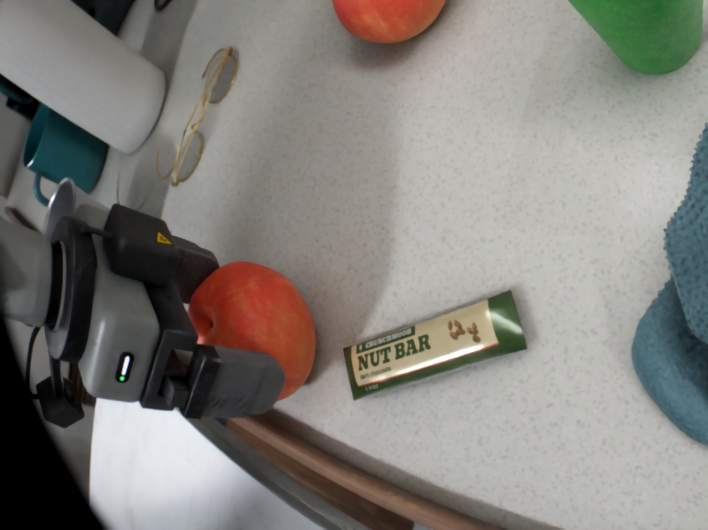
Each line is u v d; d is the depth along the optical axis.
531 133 0.334
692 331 0.248
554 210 0.312
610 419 0.263
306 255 0.336
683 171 0.306
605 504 0.245
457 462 0.266
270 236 0.349
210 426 0.349
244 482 0.301
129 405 0.346
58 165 0.383
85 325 0.154
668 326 0.259
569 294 0.293
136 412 0.342
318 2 0.434
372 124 0.365
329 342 0.308
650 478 0.247
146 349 0.175
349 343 0.305
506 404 0.275
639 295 0.285
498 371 0.283
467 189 0.330
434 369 0.276
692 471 0.245
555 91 0.342
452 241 0.318
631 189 0.308
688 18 0.287
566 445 0.261
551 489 0.252
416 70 0.375
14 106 0.512
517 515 0.249
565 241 0.305
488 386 0.281
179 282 0.265
